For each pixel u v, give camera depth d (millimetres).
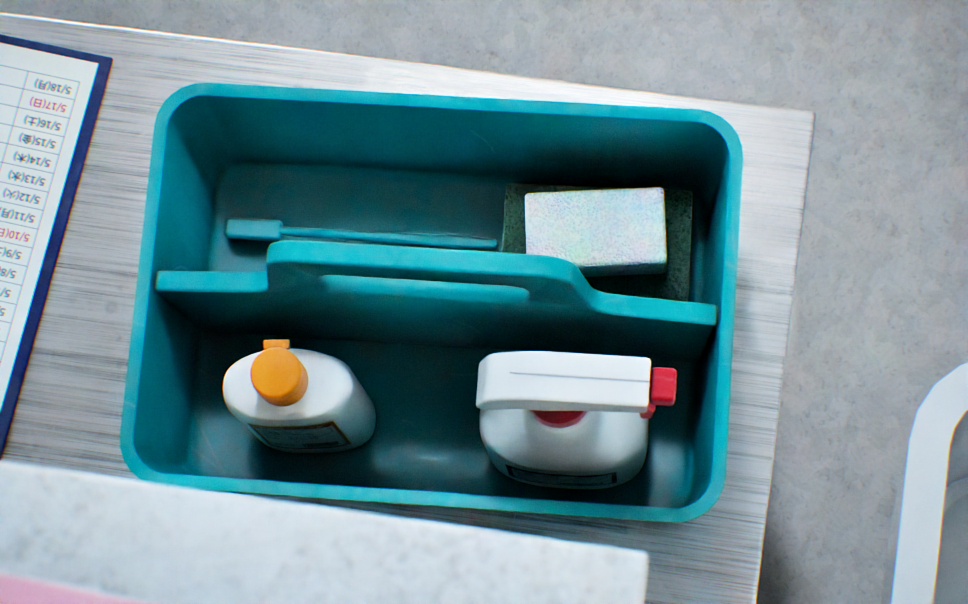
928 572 1519
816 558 2141
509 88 1371
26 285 1362
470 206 1354
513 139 1290
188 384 1326
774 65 2246
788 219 1342
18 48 1394
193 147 1309
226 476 1329
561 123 1258
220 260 1357
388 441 1327
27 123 1383
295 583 603
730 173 1231
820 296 2194
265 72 1384
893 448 2158
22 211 1372
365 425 1289
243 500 609
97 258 1366
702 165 1297
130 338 1354
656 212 1277
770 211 1343
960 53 2236
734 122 1356
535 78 1371
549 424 1160
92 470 1339
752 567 1300
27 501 612
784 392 2177
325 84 1379
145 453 1240
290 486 1212
